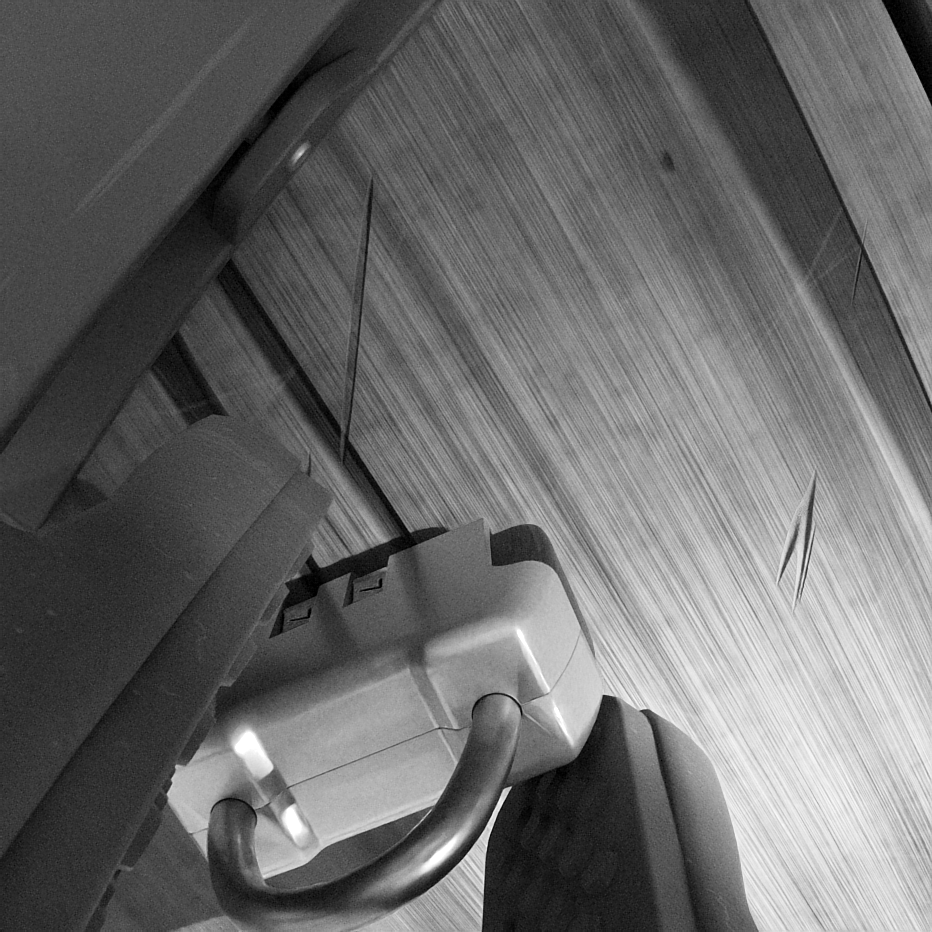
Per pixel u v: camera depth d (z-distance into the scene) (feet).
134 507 0.175
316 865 0.344
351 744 0.243
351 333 0.280
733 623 0.332
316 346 0.280
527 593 0.243
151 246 0.211
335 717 0.240
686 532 0.318
